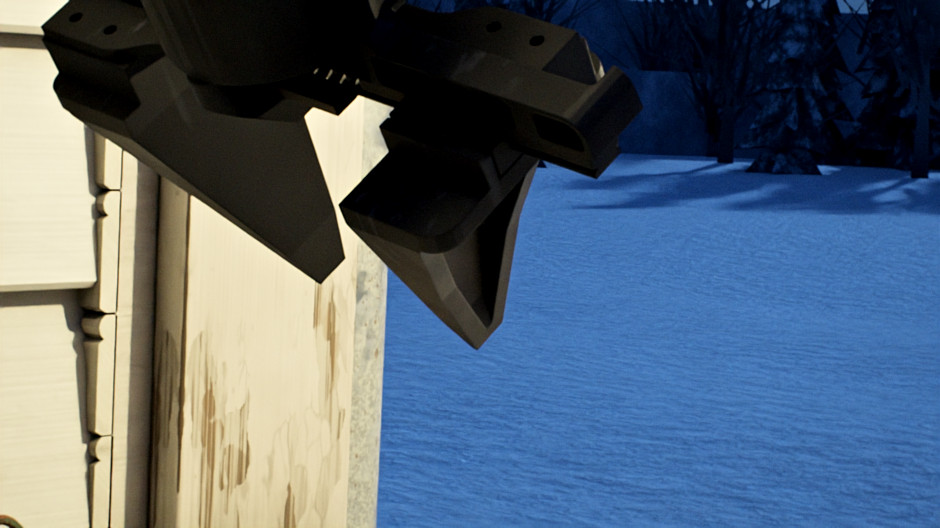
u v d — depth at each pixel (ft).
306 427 3.557
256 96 1.714
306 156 1.940
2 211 3.183
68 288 3.325
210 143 1.867
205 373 3.385
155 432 3.388
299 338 3.529
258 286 3.454
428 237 1.622
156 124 1.826
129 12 1.816
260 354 3.468
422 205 1.645
